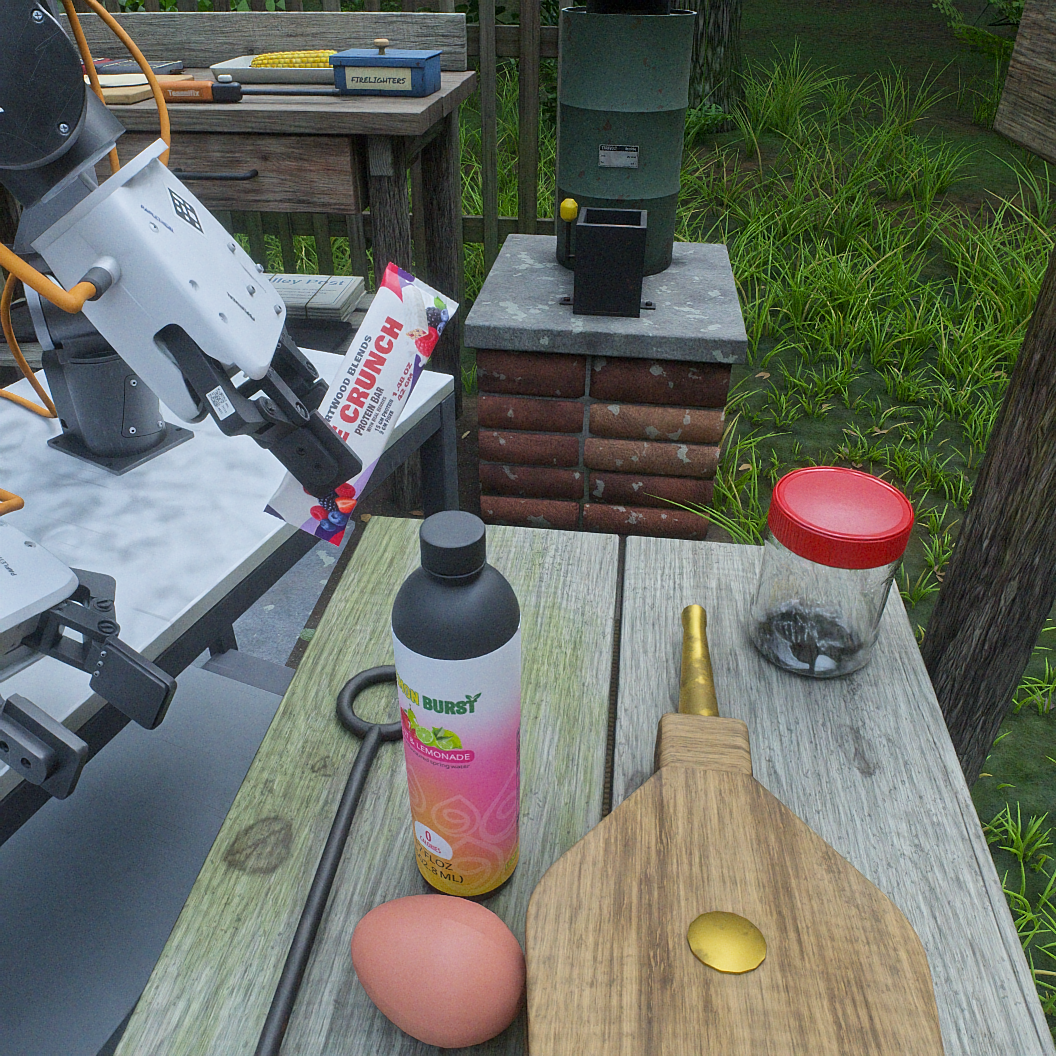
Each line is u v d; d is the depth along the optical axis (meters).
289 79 1.673
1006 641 0.560
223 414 0.385
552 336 1.586
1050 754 1.346
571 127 1.690
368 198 1.584
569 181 1.749
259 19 1.831
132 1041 0.377
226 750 0.921
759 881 0.385
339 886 0.443
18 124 0.300
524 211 2.546
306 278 2.115
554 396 1.674
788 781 0.502
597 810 0.484
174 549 0.604
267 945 0.416
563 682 0.567
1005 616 0.550
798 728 0.536
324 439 0.444
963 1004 0.394
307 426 0.439
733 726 0.483
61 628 0.419
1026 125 0.463
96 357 0.653
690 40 1.618
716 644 0.598
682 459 1.711
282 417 0.418
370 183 1.527
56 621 0.410
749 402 2.352
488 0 2.248
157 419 0.710
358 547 0.687
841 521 0.518
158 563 0.590
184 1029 0.382
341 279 2.110
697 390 1.628
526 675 0.572
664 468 1.727
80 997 0.700
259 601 1.632
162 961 0.408
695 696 0.514
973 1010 0.392
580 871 0.387
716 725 0.483
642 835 0.410
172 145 1.497
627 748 0.522
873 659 0.587
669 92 1.627
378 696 0.554
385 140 1.470
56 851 0.814
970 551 0.552
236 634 1.556
